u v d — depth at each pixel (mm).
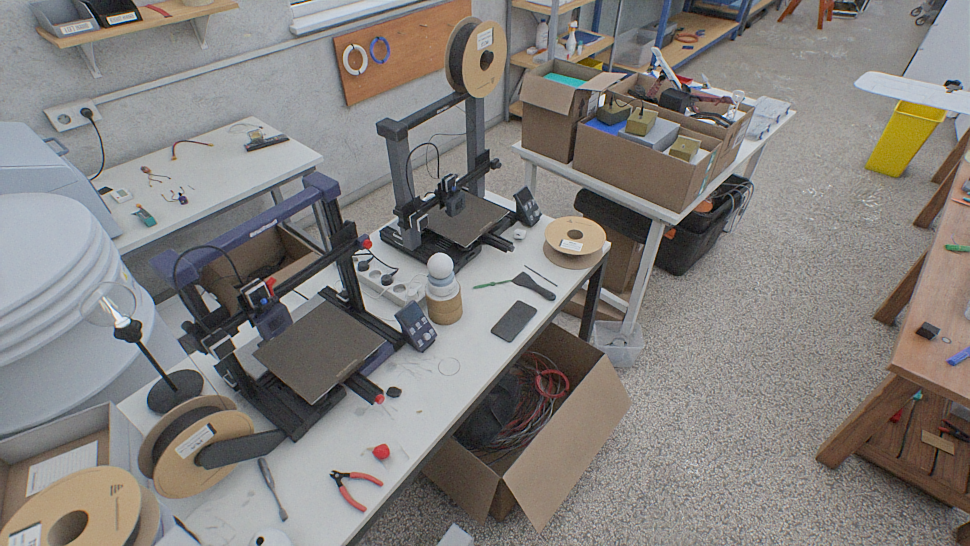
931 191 3220
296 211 1065
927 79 3947
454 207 1525
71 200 1300
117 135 2037
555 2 3147
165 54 2035
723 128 1787
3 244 1091
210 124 2291
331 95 2699
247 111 2393
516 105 3915
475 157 1663
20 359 1093
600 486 1831
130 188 1941
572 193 3227
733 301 2514
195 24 2063
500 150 3638
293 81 2500
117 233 1701
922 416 1783
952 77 3739
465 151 3630
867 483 1838
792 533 1712
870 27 5586
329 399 1190
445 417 1205
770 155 3565
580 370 1992
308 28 2374
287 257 2769
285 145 2187
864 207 3097
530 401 1933
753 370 2205
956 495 1617
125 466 1020
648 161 1776
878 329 2376
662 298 2531
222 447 1001
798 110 4088
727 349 2291
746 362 2237
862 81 2384
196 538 1006
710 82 4516
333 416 1208
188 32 2061
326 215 1179
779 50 5091
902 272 2665
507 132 3841
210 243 962
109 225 1671
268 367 1195
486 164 1681
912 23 5671
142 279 2379
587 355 1909
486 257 1635
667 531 1717
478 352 1349
